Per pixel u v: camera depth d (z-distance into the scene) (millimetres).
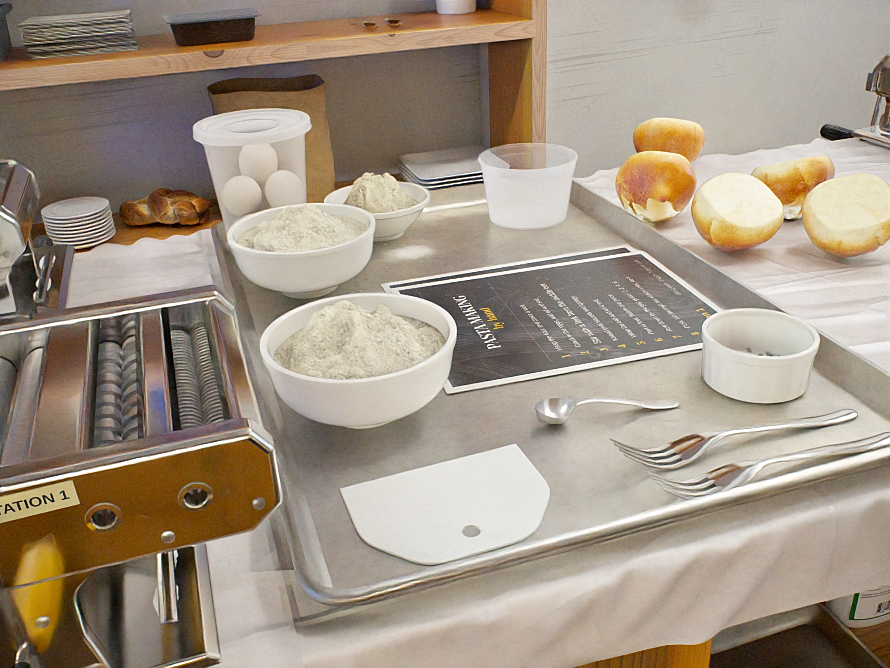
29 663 421
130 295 897
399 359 618
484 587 499
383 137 2329
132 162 2151
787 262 899
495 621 485
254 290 886
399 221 967
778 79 2650
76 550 399
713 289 828
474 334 773
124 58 1724
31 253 975
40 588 406
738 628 1040
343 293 870
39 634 416
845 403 649
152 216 2031
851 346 734
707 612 546
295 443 634
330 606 492
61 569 400
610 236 977
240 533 424
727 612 546
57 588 408
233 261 957
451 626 482
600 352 733
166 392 446
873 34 2693
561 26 2358
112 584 492
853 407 644
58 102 2041
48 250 981
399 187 999
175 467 397
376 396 591
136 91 2086
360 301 708
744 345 714
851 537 557
